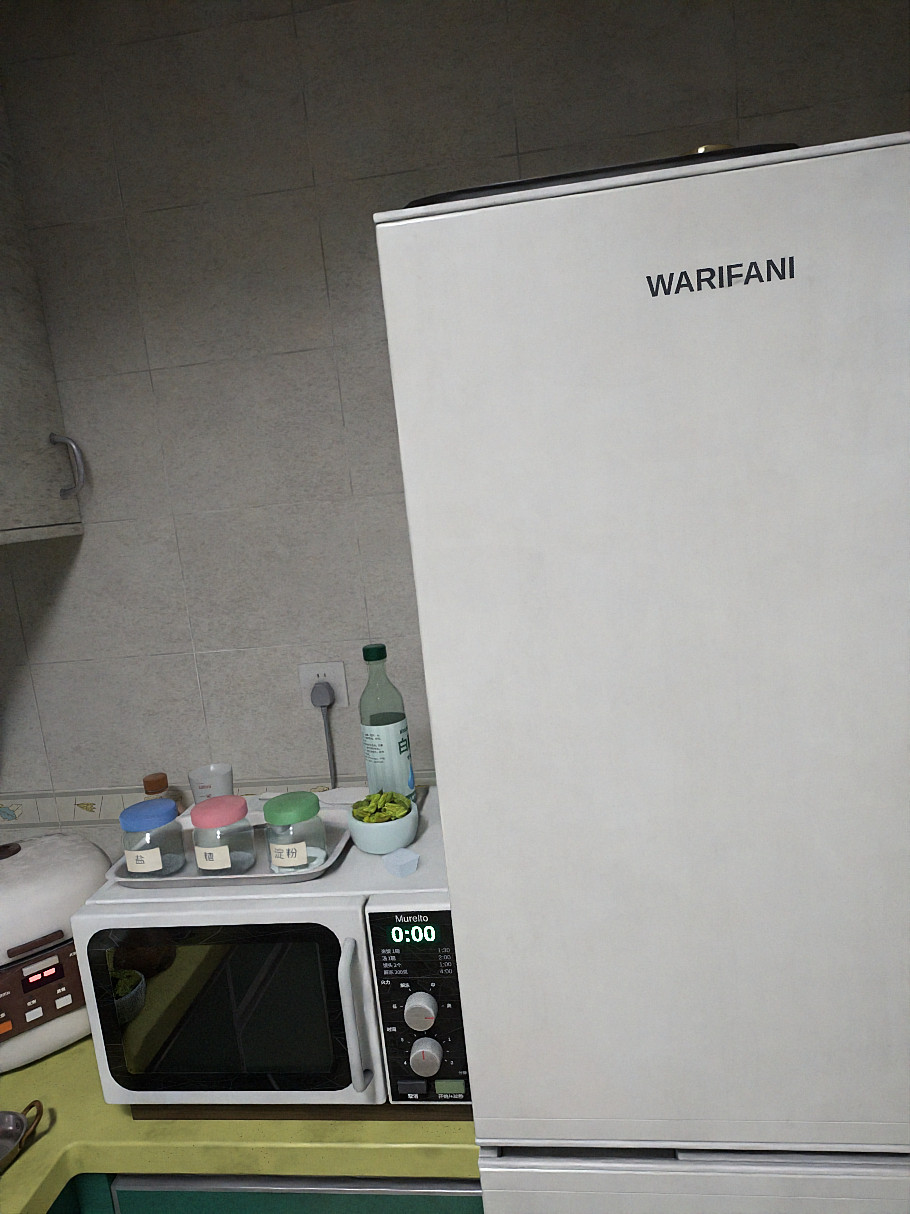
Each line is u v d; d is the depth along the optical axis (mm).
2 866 1224
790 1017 749
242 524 1424
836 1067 753
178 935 936
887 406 647
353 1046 886
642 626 702
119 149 1335
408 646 1426
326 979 923
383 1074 943
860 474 658
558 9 1221
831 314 640
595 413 675
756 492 670
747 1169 782
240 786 1515
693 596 692
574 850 746
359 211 1306
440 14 1241
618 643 707
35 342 1365
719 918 741
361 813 1021
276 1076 954
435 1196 976
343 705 1451
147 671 1496
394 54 1259
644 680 710
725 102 1216
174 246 1352
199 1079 967
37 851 1268
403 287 675
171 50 1298
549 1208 817
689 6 1200
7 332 1297
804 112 1206
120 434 1421
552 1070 789
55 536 1377
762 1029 755
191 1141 982
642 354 662
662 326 656
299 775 1496
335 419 1371
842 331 641
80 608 1490
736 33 1198
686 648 700
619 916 752
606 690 716
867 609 676
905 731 690
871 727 693
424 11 1243
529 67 1240
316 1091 952
